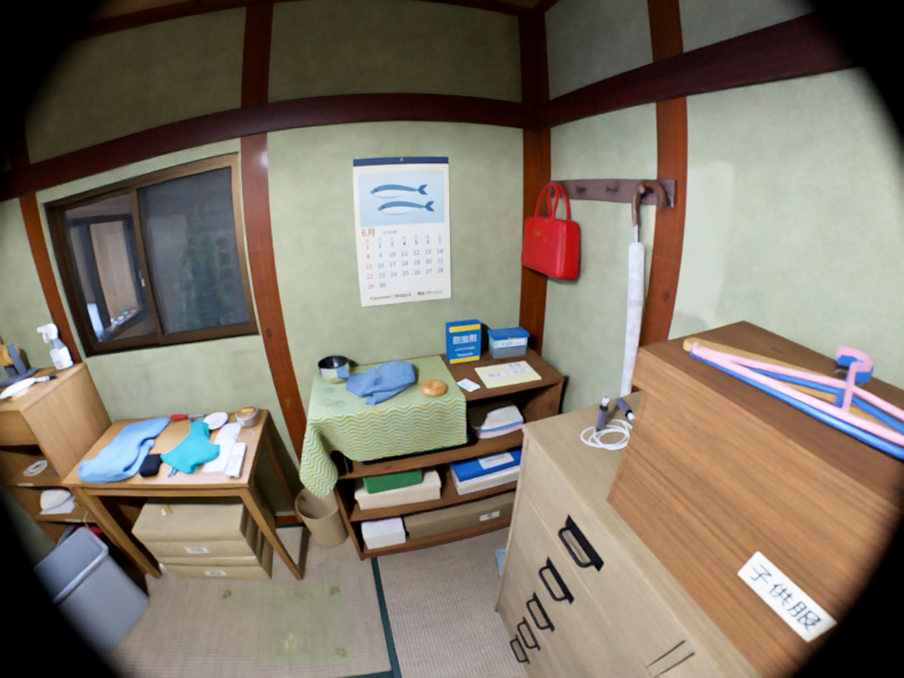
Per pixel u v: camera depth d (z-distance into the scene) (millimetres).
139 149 752
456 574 1253
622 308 949
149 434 947
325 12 803
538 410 1395
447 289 1326
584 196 1014
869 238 270
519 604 797
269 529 989
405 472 1232
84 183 713
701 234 627
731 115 460
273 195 1017
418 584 1199
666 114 624
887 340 259
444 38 963
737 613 211
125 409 1049
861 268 290
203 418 1158
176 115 776
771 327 479
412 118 1043
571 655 499
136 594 762
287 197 1036
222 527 976
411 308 1321
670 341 395
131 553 844
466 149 1159
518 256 1375
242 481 873
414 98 1015
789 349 348
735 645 201
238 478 882
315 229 1109
